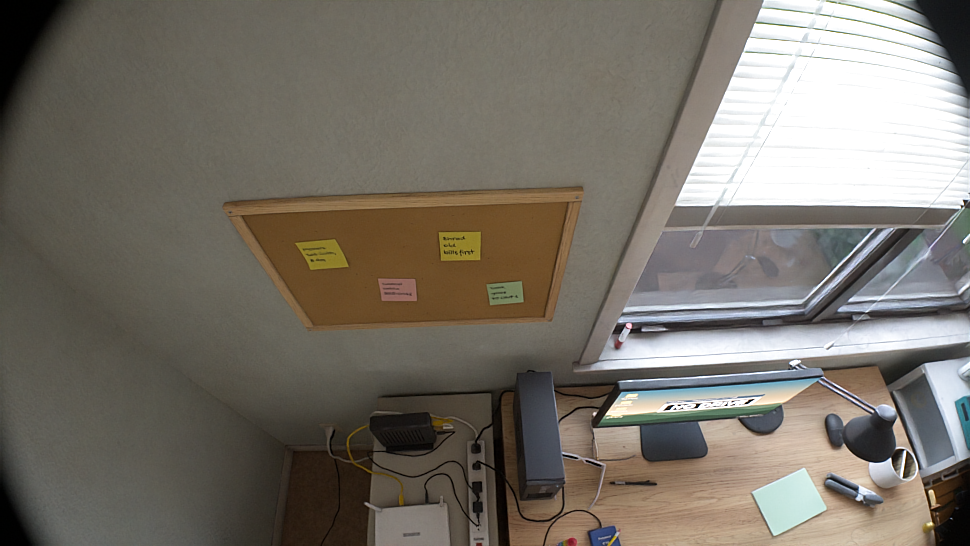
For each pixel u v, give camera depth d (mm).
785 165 751
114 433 1015
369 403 1588
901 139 702
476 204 743
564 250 859
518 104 606
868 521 1218
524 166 699
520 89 586
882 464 1250
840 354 1344
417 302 1006
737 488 1298
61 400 861
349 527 1912
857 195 827
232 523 1523
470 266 898
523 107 610
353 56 536
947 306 1383
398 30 512
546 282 959
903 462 1216
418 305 1017
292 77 553
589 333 1195
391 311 1034
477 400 1488
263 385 1414
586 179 728
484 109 610
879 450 980
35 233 754
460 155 676
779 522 1232
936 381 1342
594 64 559
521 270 917
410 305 1015
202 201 726
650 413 1207
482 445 1376
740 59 590
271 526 1821
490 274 925
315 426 1801
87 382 943
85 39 469
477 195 729
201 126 602
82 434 912
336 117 609
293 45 517
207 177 683
